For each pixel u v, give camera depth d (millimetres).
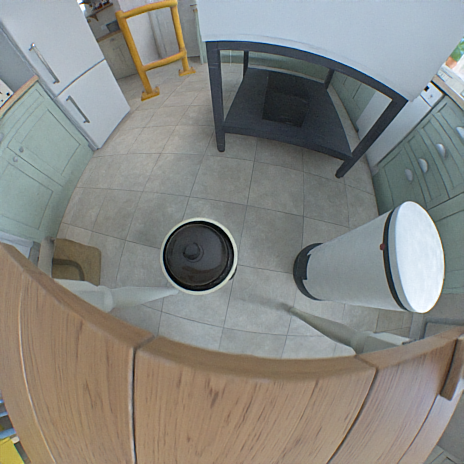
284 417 51
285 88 623
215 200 923
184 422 51
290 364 78
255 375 65
